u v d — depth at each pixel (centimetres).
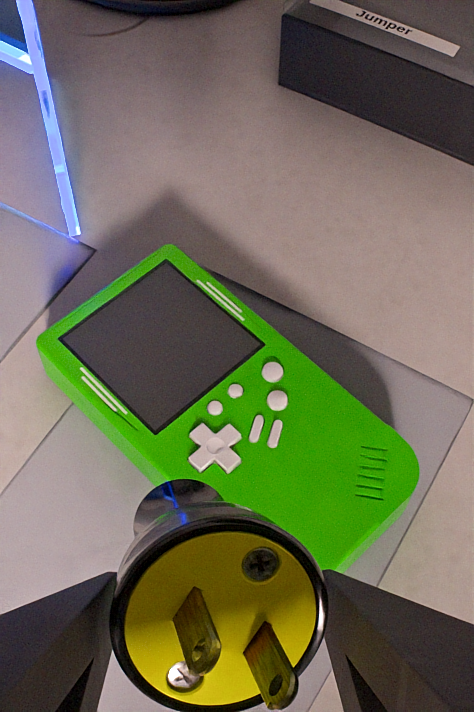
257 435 26.0
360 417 26.5
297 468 25.6
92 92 37.4
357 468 25.6
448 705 8.1
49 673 9.9
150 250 32.6
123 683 24.1
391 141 35.9
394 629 10.6
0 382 29.4
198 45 39.2
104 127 36.1
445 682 8.7
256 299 31.4
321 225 33.3
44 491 27.3
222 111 36.7
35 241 32.8
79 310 28.6
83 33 39.7
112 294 28.9
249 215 33.5
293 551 12.4
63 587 25.6
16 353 30.0
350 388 29.4
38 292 31.5
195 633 11.3
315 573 12.6
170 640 12.3
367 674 11.1
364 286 31.7
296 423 26.4
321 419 26.5
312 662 24.5
